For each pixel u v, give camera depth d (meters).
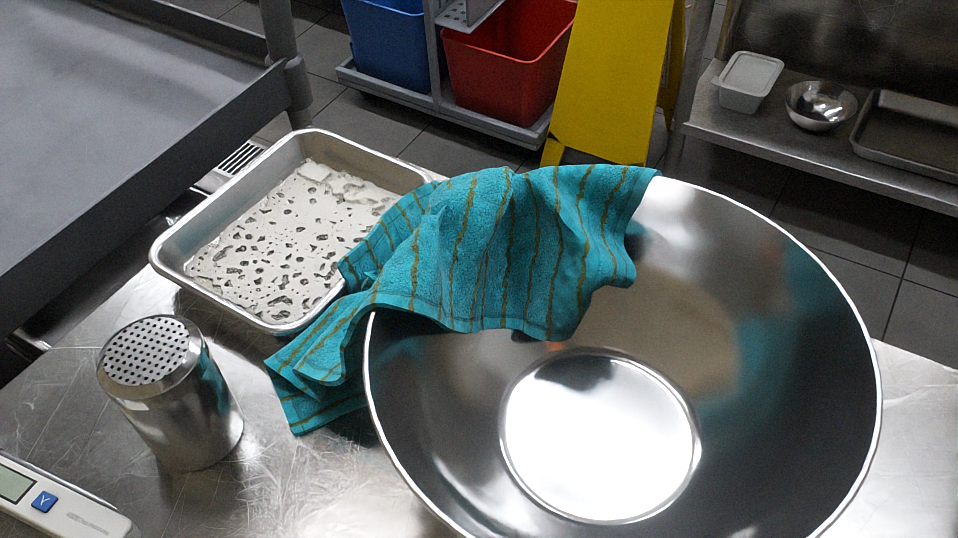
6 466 0.519
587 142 1.813
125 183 0.677
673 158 1.789
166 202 0.726
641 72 1.664
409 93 1.971
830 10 1.717
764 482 0.470
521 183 0.535
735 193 1.841
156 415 0.473
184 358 0.469
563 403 0.554
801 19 1.763
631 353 0.576
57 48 0.882
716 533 0.455
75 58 0.868
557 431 0.539
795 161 1.626
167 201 0.727
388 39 1.920
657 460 0.522
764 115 1.715
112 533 0.485
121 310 0.629
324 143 0.726
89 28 0.909
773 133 1.673
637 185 0.536
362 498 0.513
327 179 0.715
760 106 1.736
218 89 0.820
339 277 0.636
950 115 1.654
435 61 1.838
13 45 0.889
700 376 0.548
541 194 0.530
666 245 0.560
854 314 0.455
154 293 0.640
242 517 0.508
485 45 2.026
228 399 0.523
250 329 0.611
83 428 0.557
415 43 1.881
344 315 0.548
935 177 1.546
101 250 0.682
